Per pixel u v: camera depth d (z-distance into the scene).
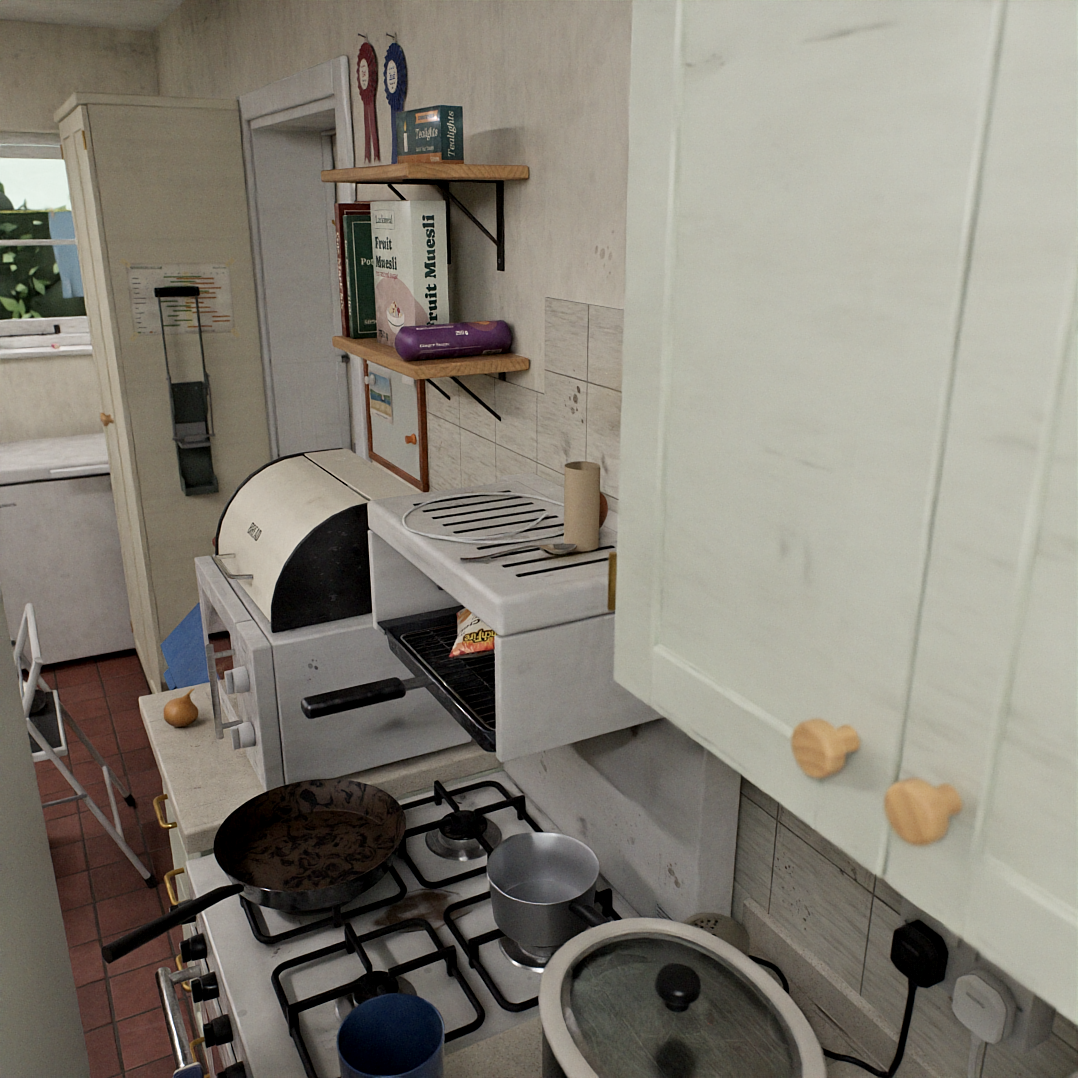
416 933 1.350
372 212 1.697
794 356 0.598
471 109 1.653
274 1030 1.193
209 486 3.123
